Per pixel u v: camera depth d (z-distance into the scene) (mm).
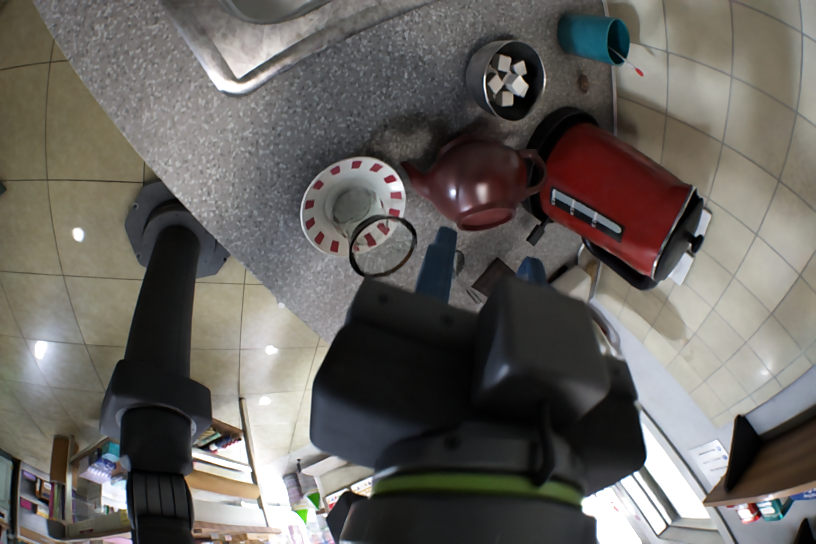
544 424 60
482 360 77
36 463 1408
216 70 200
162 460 403
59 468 1180
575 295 542
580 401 62
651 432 709
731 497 208
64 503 1012
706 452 439
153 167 225
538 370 61
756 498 134
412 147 315
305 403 2131
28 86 491
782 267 181
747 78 134
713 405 398
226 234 292
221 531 948
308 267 355
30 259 812
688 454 530
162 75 185
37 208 743
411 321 96
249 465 1435
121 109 183
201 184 254
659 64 254
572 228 370
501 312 76
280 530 1221
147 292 688
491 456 58
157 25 157
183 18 162
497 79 260
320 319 410
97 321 1131
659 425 669
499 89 268
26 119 551
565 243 544
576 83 336
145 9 144
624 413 77
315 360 1880
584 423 73
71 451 1328
